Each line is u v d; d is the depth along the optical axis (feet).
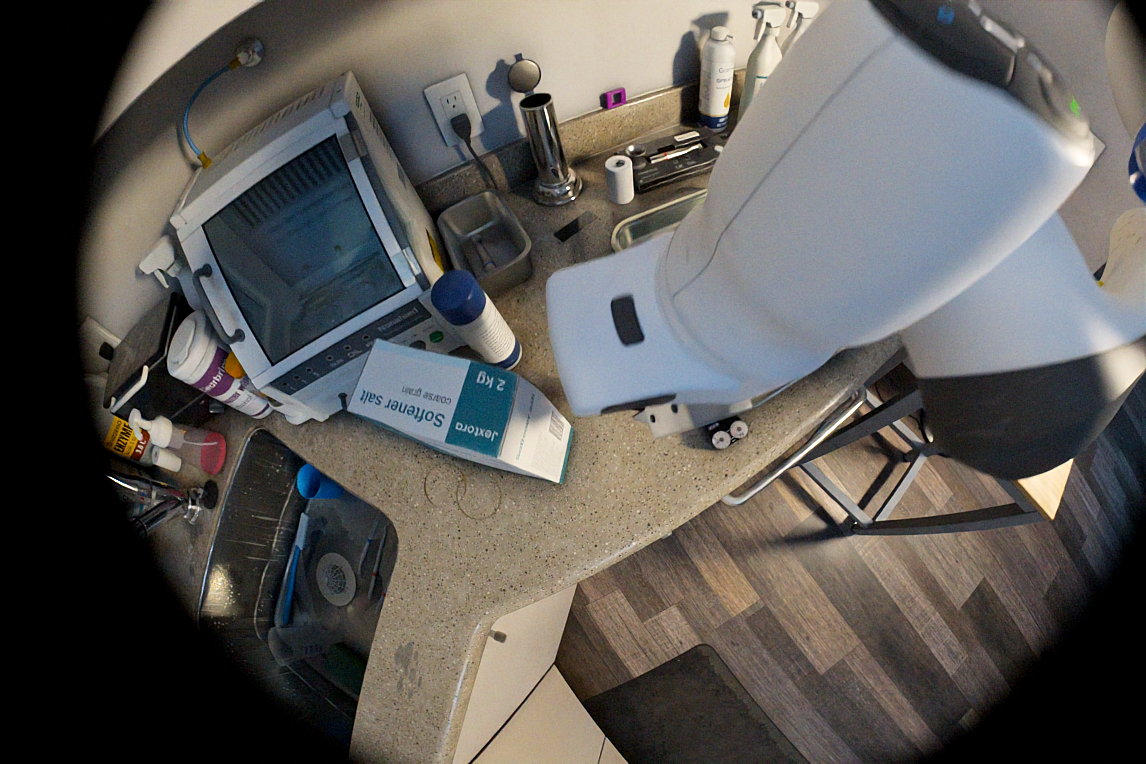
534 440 0.992
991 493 3.262
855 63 0.197
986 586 2.570
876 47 0.183
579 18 1.736
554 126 1.838
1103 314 0.242
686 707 2.356
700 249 0.425
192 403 1.196
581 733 1.816
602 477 1.332
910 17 0.168
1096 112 1.244
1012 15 1.476
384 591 1.461
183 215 0.811
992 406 0.312
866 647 2.528
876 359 1.537
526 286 1.851
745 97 2.341
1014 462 0.288
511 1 1.489
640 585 3.248
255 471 1.376
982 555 2.828
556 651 2.554
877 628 2.639
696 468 1.337
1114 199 1.338
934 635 2.401
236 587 1.012
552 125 1.821
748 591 3.131
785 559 3.294
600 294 0.523
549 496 1.291
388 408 0.830
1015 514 1.342
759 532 3.502
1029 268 0.295
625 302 0.512
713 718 2.248
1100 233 1.526
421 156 1.833
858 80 0.198
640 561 3.403
